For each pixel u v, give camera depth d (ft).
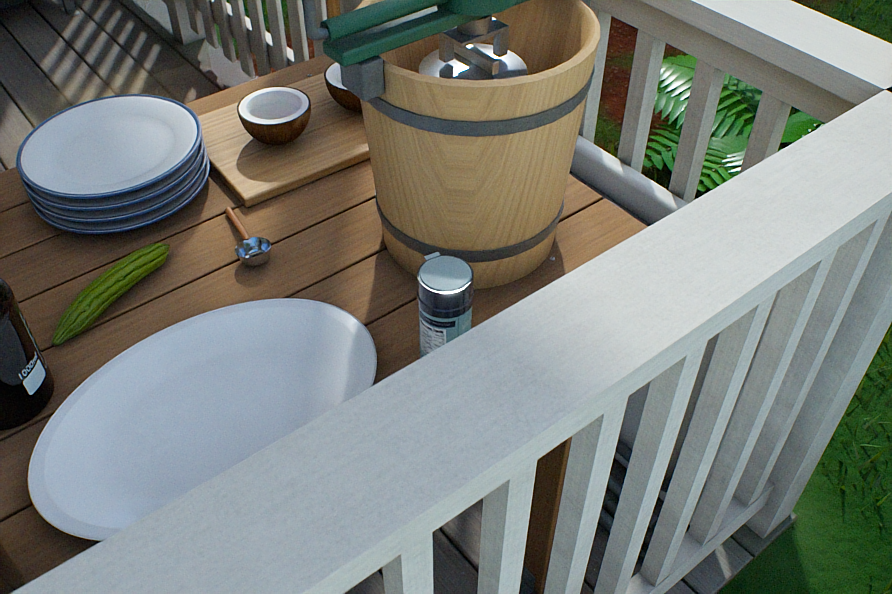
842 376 4.314
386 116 3.018
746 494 4.936
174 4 9.808
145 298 3.465
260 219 3.834
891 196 2.947
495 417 2.208
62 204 3.581
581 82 2.992
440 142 2.961
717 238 2.729
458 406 2.234
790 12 3.914
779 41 3.714
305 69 4.809
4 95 9.339
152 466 2.844
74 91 9.390
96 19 10.660
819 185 2.939
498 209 3.189
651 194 4.813
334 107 4.406
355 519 1.990
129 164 3.767
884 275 3.857
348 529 1.971
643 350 2.378
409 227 3.361
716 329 2.561
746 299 2.582
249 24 8.790
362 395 2.260
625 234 3.765
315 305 3.317
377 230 3.780
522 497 2.707
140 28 10.468
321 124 4.290
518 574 3.095
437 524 2.089
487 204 3.162
